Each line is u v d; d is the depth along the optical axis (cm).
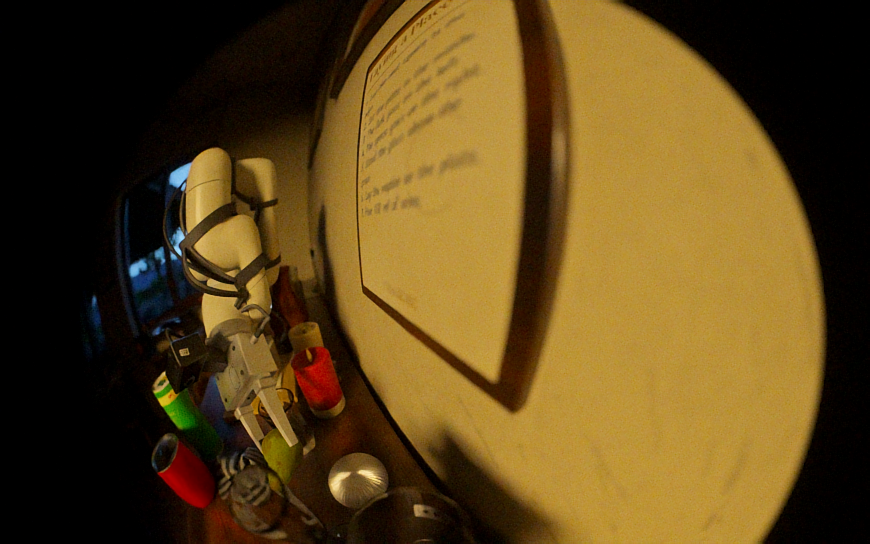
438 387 19.0
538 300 7.3
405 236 13.4
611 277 6.0
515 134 5.4
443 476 26.8
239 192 17.4
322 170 48.2
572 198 6.1
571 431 8.9
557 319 8.3
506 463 13.9
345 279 40.9
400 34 5.3
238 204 95.3
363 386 43.6
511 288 8.1
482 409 14.5
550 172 5.2
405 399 28.4
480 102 5.6
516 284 7.9
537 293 7.3
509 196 6.7
